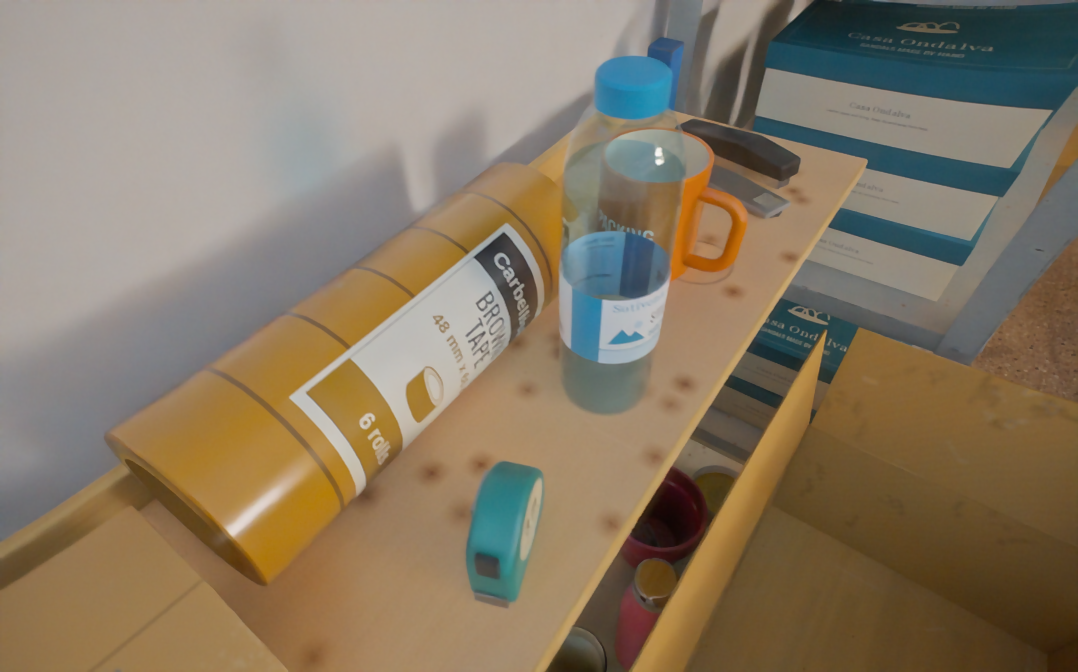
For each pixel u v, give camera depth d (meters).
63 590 0.259
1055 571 0.804
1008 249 0.701
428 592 0.337
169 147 0.356
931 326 0.809
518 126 0.619
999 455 0.762
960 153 0.732
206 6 0.345
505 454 0.396
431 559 0.350
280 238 0.438
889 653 0.882
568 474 0.385
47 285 0.337
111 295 0.362
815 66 0.755
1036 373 2.412
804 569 0.959
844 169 0.621
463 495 0.377
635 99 0.274
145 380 0.399
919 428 0.797
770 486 0.784
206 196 0.383
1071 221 0.662
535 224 0.414
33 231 0.324
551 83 0.638
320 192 0.450
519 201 0.416
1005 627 0.903
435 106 0.512
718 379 0.437
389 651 0.318
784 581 0.947
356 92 0.443
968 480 0.794
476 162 0.586
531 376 0.442
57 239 0.332
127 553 0.268
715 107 1.080
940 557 0.889
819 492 0.949
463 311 0.368
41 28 0.301
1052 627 0.860
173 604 0.252
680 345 0.461
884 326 0.835
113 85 0.325
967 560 0.866
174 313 0.396
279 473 0.294
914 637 0.897
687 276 0.515
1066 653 0.861
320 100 0.421
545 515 0.366
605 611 0.922
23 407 0.353
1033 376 2.402
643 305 0.343
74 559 0.268
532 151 0.658
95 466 0.398
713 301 0.493
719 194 0.447
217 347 0.432
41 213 0.323
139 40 0.327
